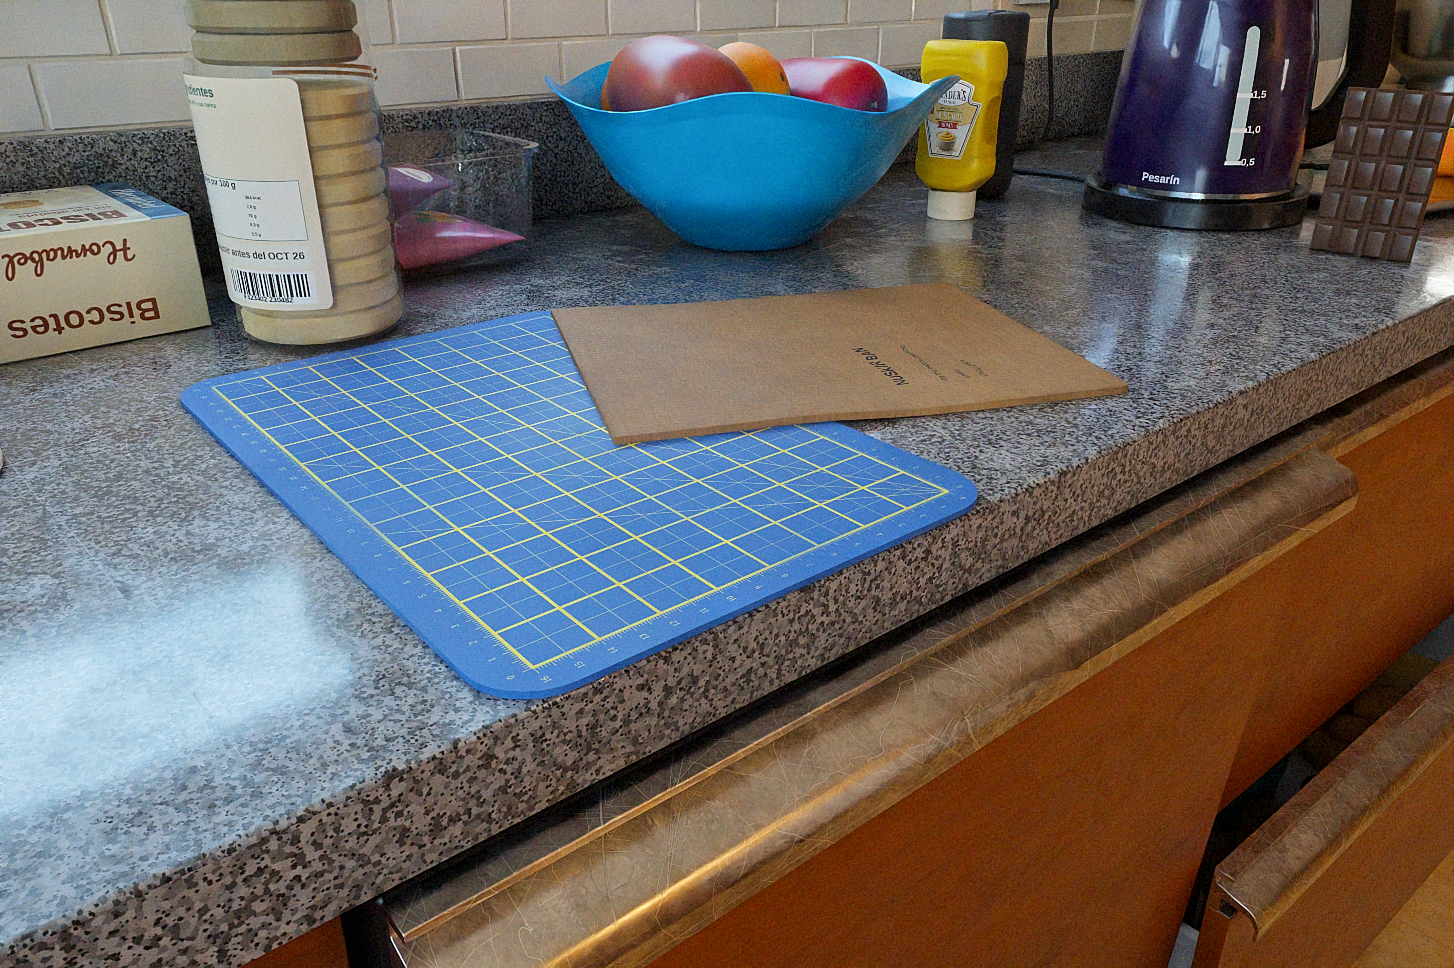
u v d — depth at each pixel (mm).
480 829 338
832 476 480
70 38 728
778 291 761
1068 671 485
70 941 265
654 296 750
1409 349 725
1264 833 847
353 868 312
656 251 866
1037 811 575
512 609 381
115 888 272
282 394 571
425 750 318
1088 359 630
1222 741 735
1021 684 467
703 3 1028
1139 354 638
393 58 863
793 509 451
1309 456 654
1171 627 597
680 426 521
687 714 383
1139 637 521
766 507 453
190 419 547
